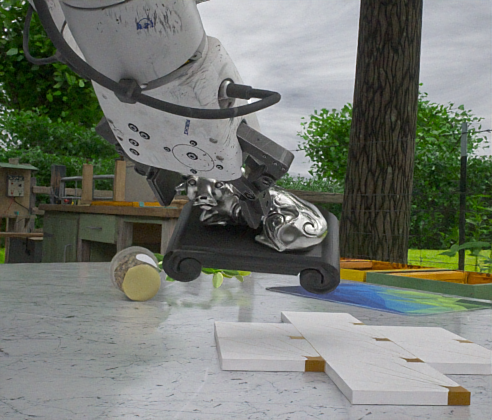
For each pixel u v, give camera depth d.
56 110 22.255
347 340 0.595
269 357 0.509
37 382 0.442
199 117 0.341
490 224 21.321
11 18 21.226
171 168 0.454
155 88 0.362
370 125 4.516
